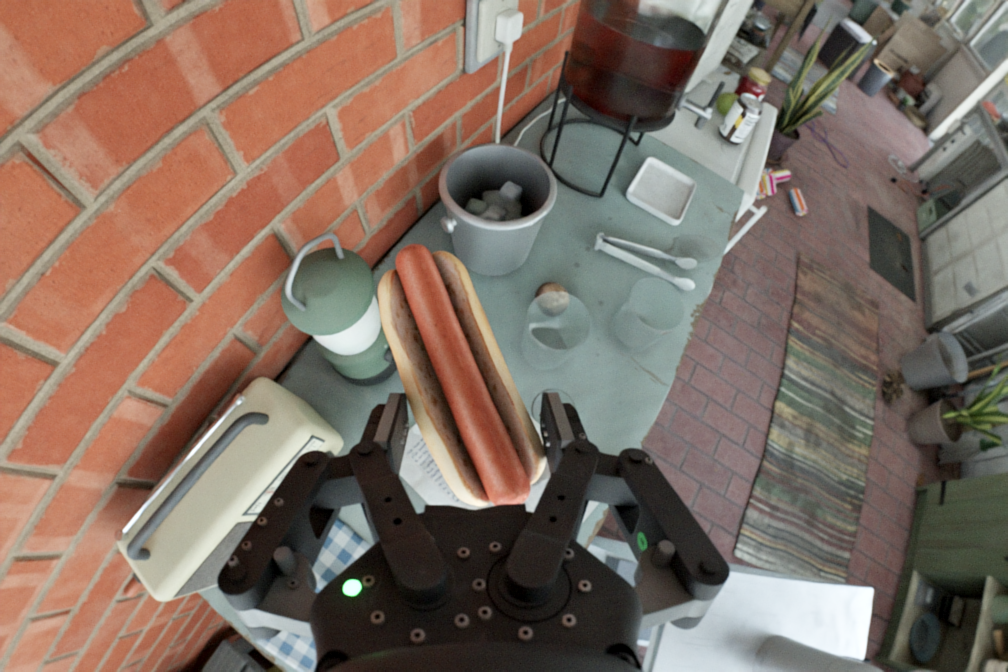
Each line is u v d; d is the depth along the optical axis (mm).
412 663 51
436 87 461
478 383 171
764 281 1704
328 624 75
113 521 314
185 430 376
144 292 259
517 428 170
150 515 295
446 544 100
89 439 259
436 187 615
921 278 1879
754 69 808
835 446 1390
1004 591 751
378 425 155
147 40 166
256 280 376
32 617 231
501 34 441
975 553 876
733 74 2046
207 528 300
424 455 475
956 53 2526
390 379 512
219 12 192
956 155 1919
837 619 493
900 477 1350
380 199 500
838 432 1417
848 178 2169
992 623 707
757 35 2267
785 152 2164
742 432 1397
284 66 264
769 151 2032
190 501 307
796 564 1184
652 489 119
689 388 1456
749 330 1587
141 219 228
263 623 83
